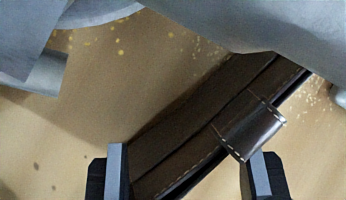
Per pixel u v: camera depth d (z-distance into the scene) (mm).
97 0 287
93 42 330
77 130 337
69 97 333
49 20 106
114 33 330
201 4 129
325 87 346
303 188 354
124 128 339
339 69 139
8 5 105
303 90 345
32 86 142
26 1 104
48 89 143
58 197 341
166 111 339
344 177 355
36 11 105
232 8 127
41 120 334
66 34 328
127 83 335
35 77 141
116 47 332
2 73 141
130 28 331
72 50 330
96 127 337
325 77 148
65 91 333
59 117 335
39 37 109
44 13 105
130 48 332
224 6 127
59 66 142
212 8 129
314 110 347
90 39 330
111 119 337
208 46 336
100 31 330
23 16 106
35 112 333
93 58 331
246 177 262
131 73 335
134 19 330
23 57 116
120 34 331
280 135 348
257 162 263
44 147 336
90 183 262
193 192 348
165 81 337
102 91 335
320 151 351
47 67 141
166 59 335
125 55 333
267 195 247
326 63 139
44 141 336
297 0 122
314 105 347
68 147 338
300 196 354
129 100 337
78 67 331
